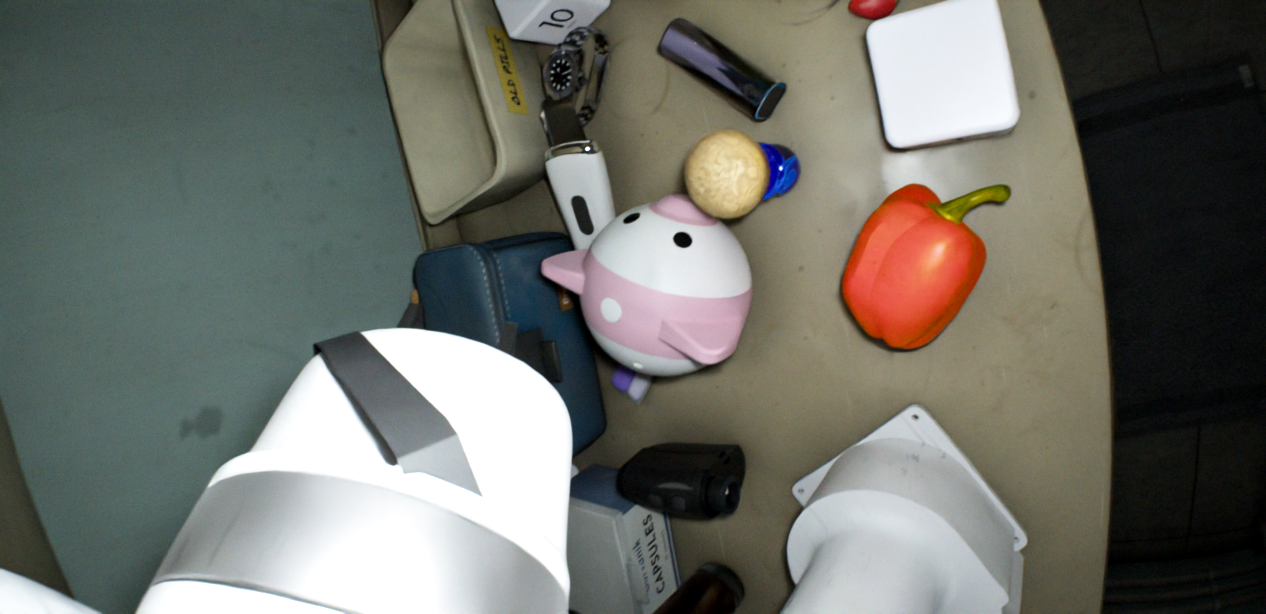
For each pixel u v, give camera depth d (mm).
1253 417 633
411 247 576
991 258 279
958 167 281
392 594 61
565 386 472
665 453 430
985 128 216
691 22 371
